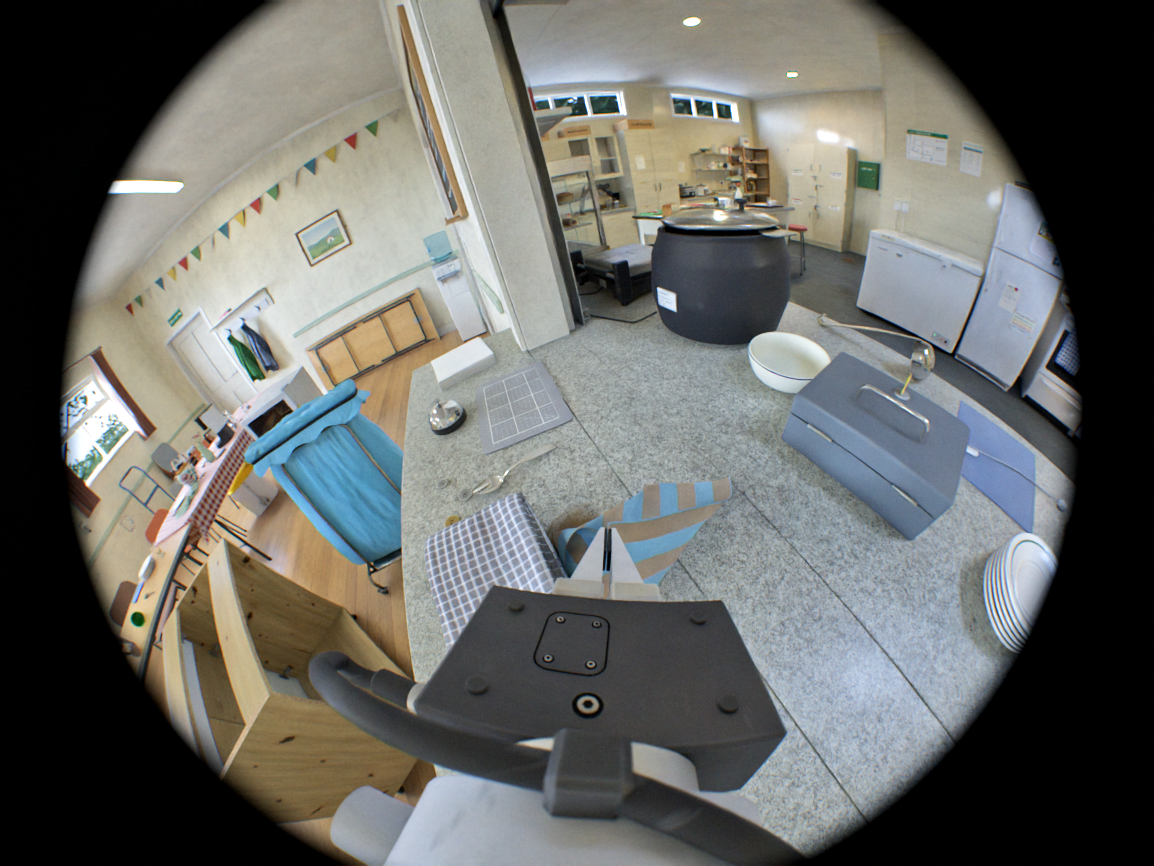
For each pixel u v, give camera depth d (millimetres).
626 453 448
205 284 1841
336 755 313
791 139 3368
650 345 665
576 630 83
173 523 843
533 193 570
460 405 605
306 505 925
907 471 204
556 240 708
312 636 862
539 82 2552
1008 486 156
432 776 528
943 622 124
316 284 2657
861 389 281
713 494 351
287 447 813
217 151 951
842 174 2752
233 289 2100
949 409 300
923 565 181
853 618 187
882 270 1699
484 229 569
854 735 100
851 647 167
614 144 3282
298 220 2163
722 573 280
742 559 285
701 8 1026
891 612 169
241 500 1637
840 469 298
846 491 295
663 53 1974
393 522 1120
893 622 160
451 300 2980
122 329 1130
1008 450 184
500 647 73
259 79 633
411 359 3375
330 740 318
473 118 415
